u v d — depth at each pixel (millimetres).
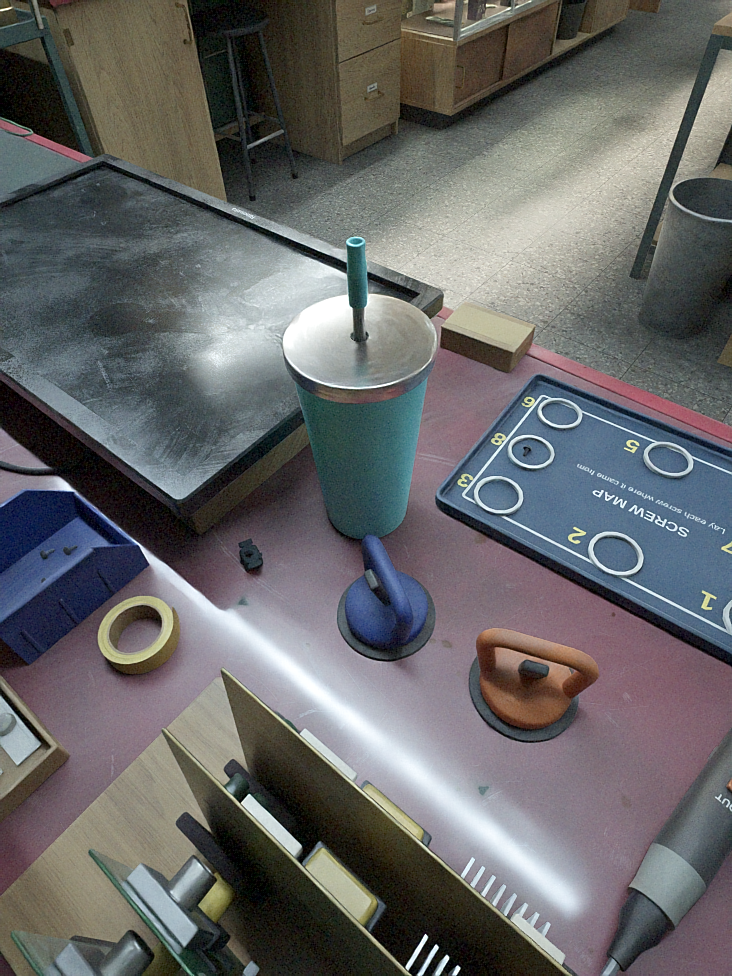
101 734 415
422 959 324
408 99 3053
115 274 644
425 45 2832
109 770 400
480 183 2673
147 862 356
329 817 295
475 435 586
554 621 459
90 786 394
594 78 3468
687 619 452
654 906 324
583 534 503
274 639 456
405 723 414
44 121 2054
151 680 438
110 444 474
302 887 244
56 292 625
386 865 275
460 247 2335
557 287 2146
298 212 2547
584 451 562
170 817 370
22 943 220
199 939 241
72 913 341
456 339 652
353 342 388
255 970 301
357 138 2805
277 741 278
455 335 649
